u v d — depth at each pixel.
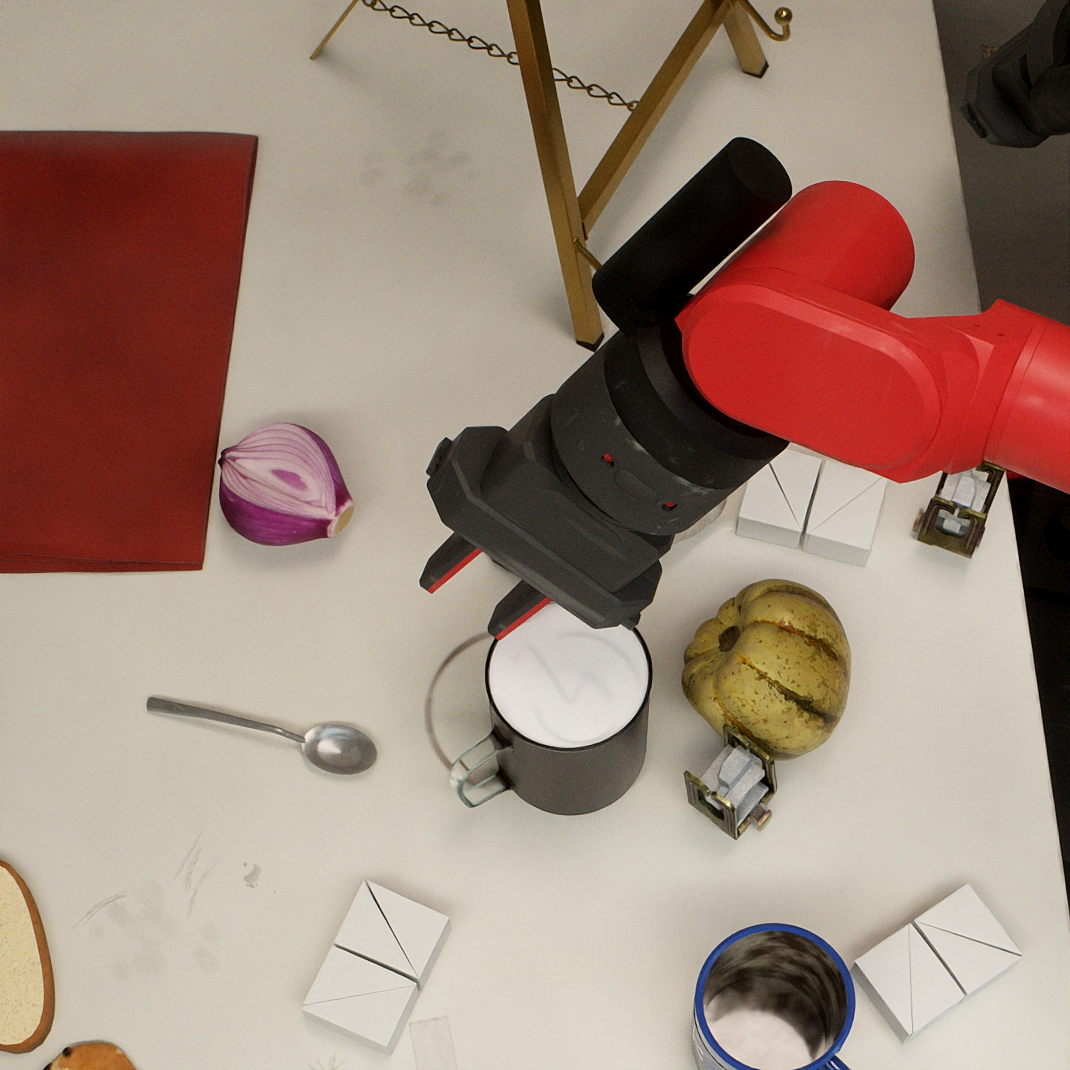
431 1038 1.099
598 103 1.272
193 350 1.185
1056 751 1.783
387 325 1.211
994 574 1.214
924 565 1.210
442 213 1.236
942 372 0.799
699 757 1.160
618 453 0.881
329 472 1.123
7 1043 1.055
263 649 1.146
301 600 1.156
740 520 1.182
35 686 1.123
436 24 1.275
